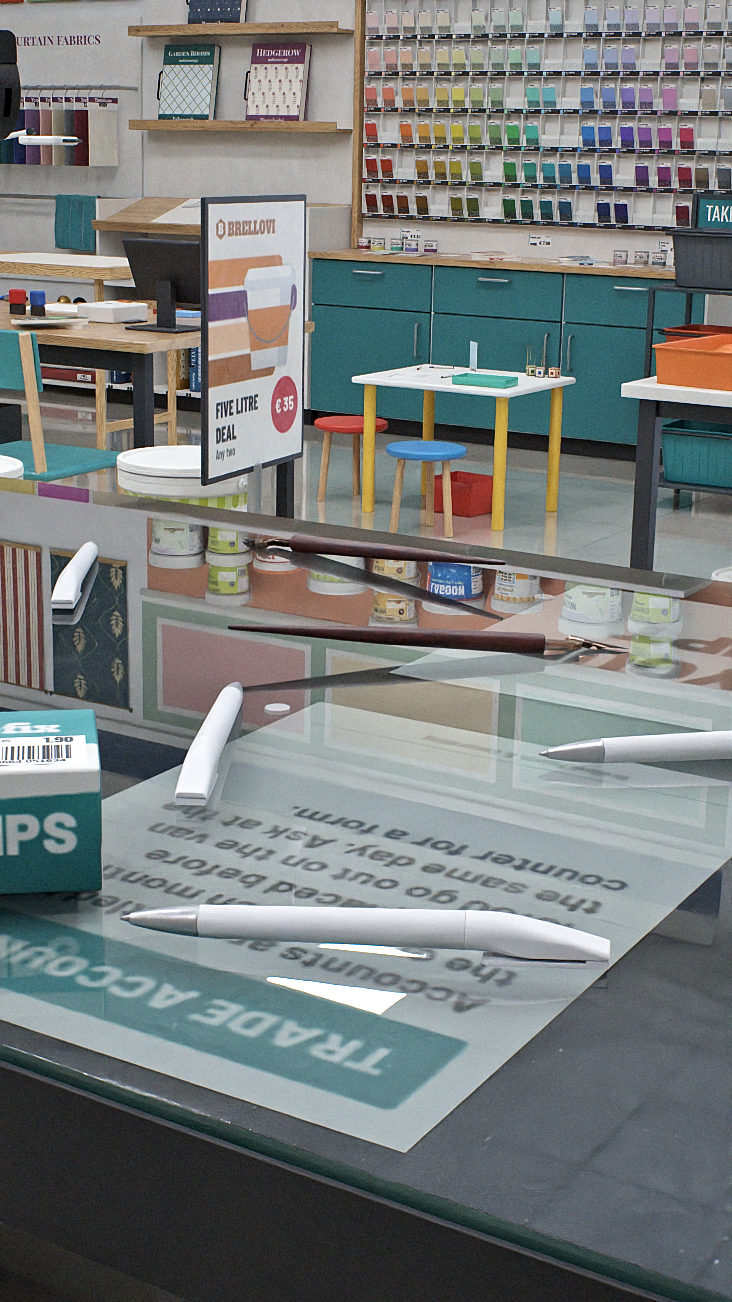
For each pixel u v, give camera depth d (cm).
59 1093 44.7
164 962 52.8
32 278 963.1
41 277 959.7
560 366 771.6
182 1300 110.5
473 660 84.8
